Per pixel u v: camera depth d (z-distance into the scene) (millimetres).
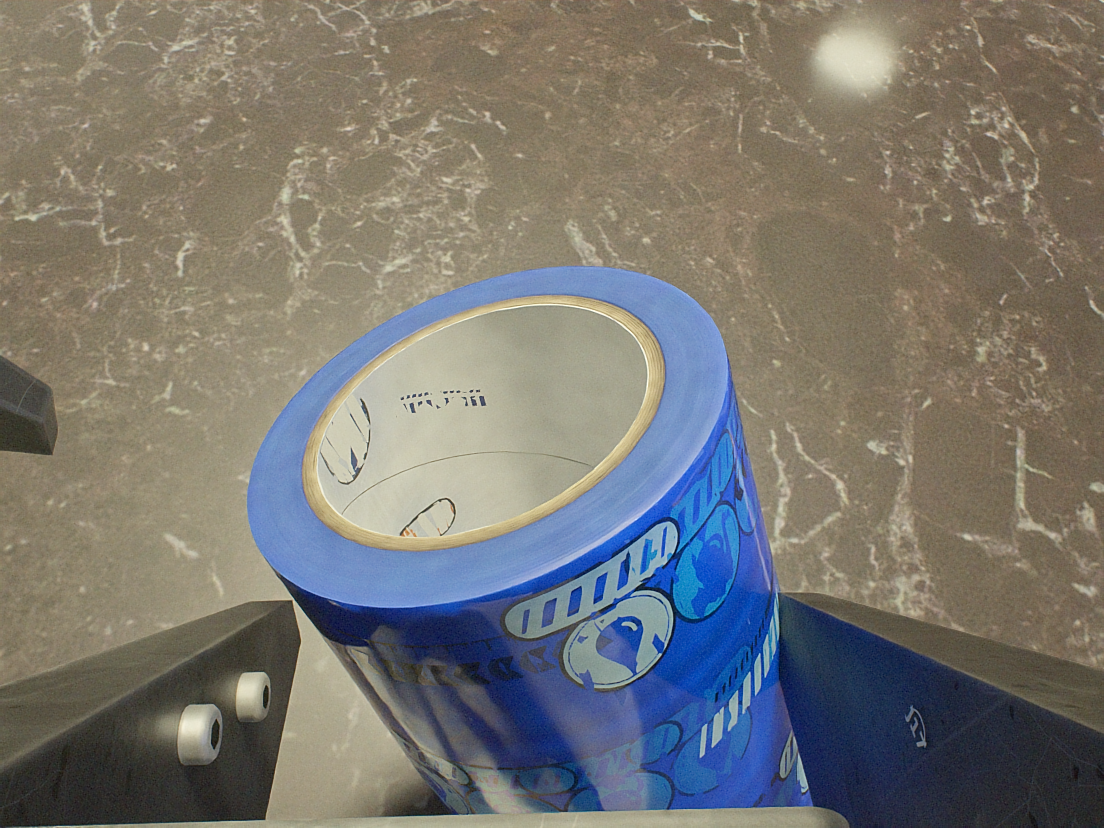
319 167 366
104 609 278
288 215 353
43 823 69
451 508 171
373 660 122
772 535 311
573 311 149
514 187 371
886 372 346
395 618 112
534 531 113
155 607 280
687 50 418
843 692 122
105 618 277
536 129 386
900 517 318
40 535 286
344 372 153
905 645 104
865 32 436
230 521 294
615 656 119
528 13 419
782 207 380
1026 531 321
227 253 342
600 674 120
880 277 367
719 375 124
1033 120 419
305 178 362
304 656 277
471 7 417
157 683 91
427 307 161
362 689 137
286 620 144
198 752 97
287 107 379
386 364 152
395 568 115
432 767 141
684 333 133
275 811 257
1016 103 423
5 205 343
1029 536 320
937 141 406
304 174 363
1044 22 452
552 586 108
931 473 328
